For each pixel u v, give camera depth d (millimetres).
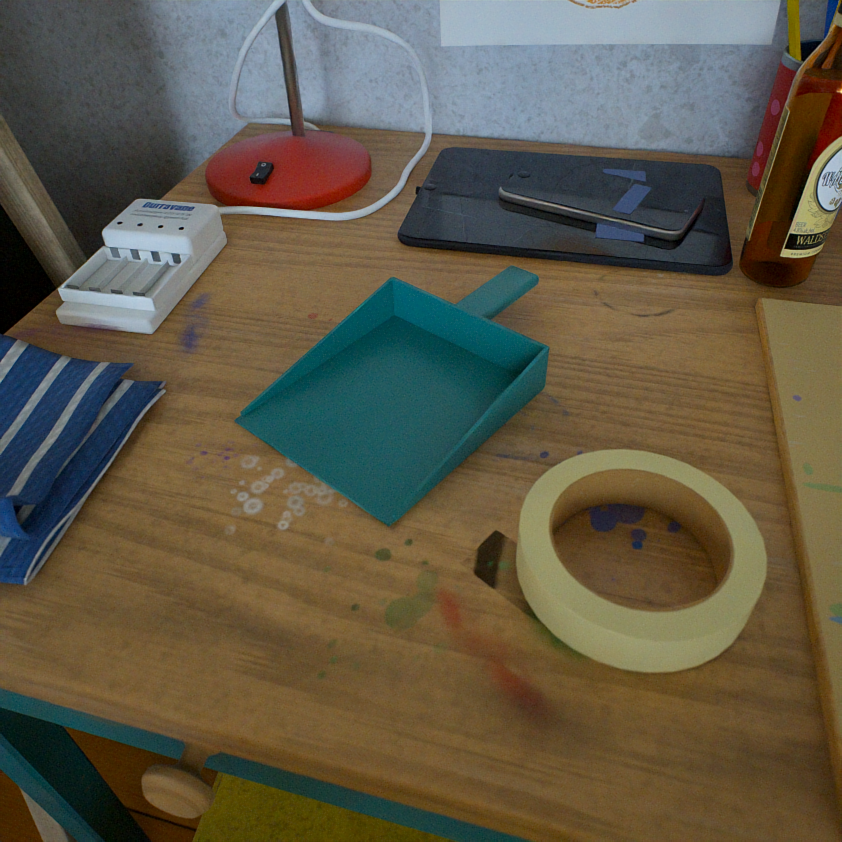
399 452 392
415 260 544
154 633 319
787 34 593
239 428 414
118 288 495
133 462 397
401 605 326
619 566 338
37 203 587
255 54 723
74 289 487
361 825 518
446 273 530
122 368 434
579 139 693
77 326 493
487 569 339
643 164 637
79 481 371
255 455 398
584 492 352
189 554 350
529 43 648
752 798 263
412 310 472
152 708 295
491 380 434
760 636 310
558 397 426
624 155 671
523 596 328
